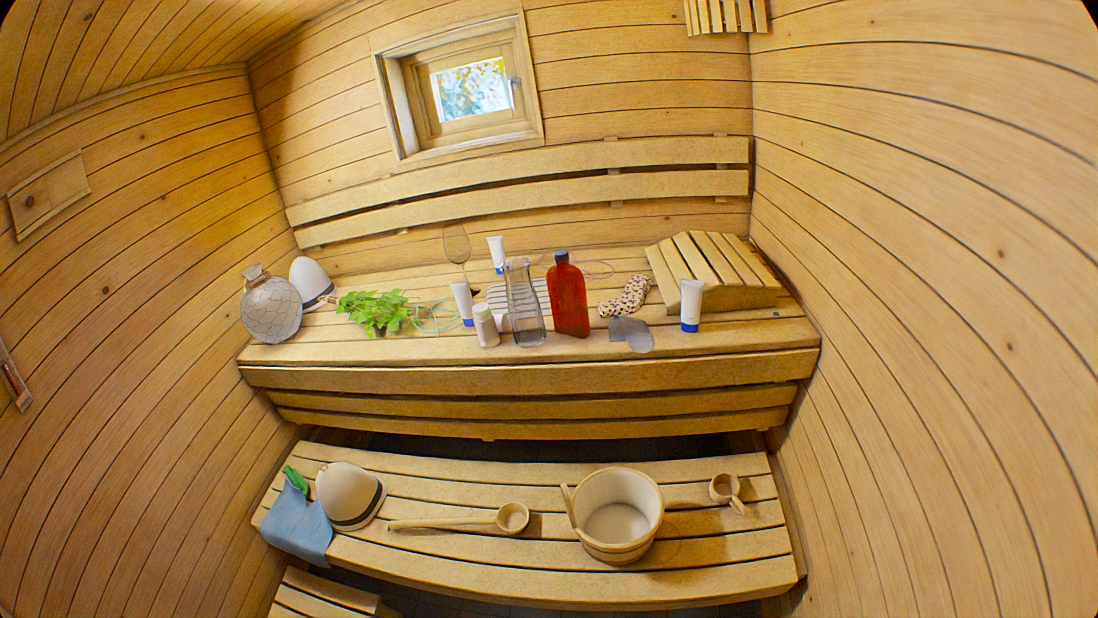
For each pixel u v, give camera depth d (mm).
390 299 1049
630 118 1055
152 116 619
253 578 918
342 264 1488
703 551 794
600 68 975
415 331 1030
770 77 786
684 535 846
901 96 339
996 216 213
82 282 462
